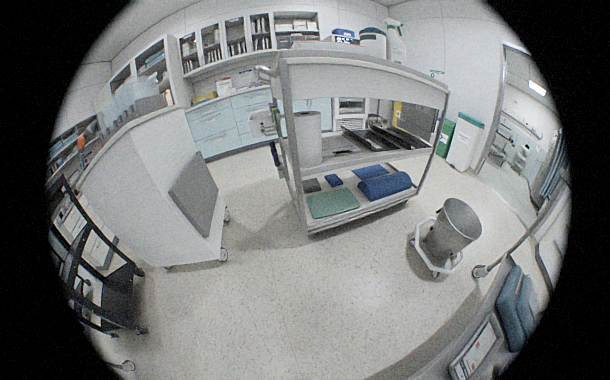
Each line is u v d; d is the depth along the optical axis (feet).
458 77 3.100
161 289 1.892
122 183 0.845
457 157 4.379
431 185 3.948
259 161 5.792
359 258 2.577
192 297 1.952
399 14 3.236
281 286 2.287
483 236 2.139
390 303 1.832
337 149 2.327
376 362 1.104
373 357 1.187
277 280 2.374
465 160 3.985
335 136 2.798
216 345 1.328
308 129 1.623
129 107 0.624
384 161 2.068
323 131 7.454
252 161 5.868
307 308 1.974
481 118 2.977
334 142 2.559
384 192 2.877
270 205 3.839
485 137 3.127
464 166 4.179
